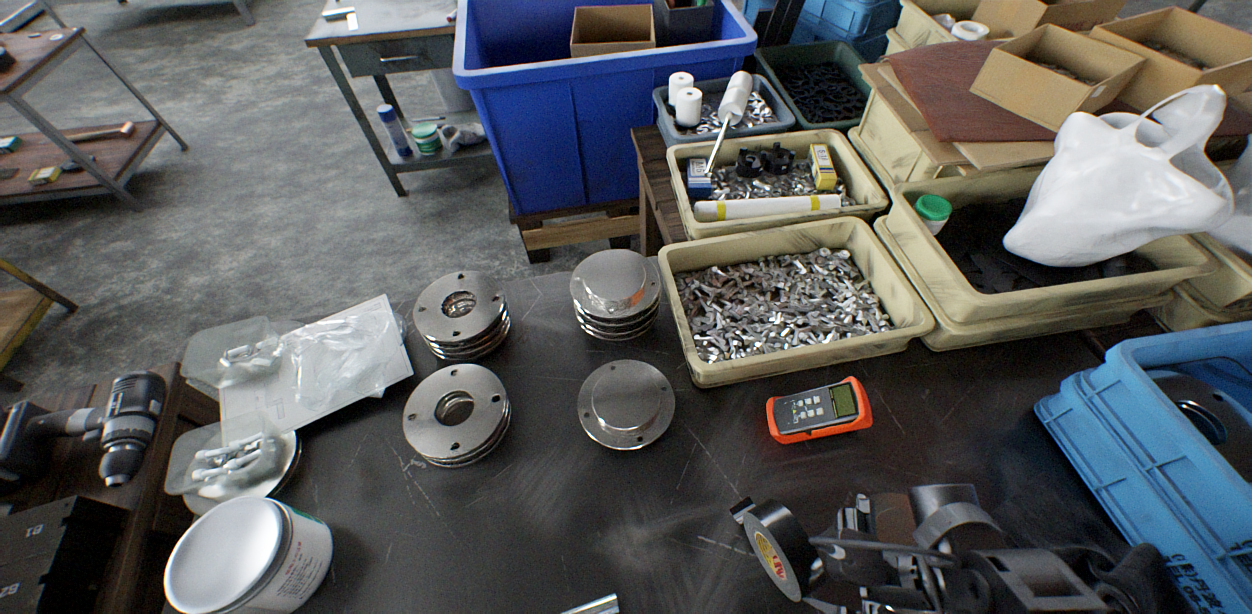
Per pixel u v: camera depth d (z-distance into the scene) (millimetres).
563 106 1317
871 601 491
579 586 649
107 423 754
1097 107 845
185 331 1710
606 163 1509
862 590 493
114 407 763
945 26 1169
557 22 1602
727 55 1257
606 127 1399
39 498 743
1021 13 1068
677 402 810
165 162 2343
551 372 853
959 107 873
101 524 683
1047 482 710
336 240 1973
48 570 602
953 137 820
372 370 834
